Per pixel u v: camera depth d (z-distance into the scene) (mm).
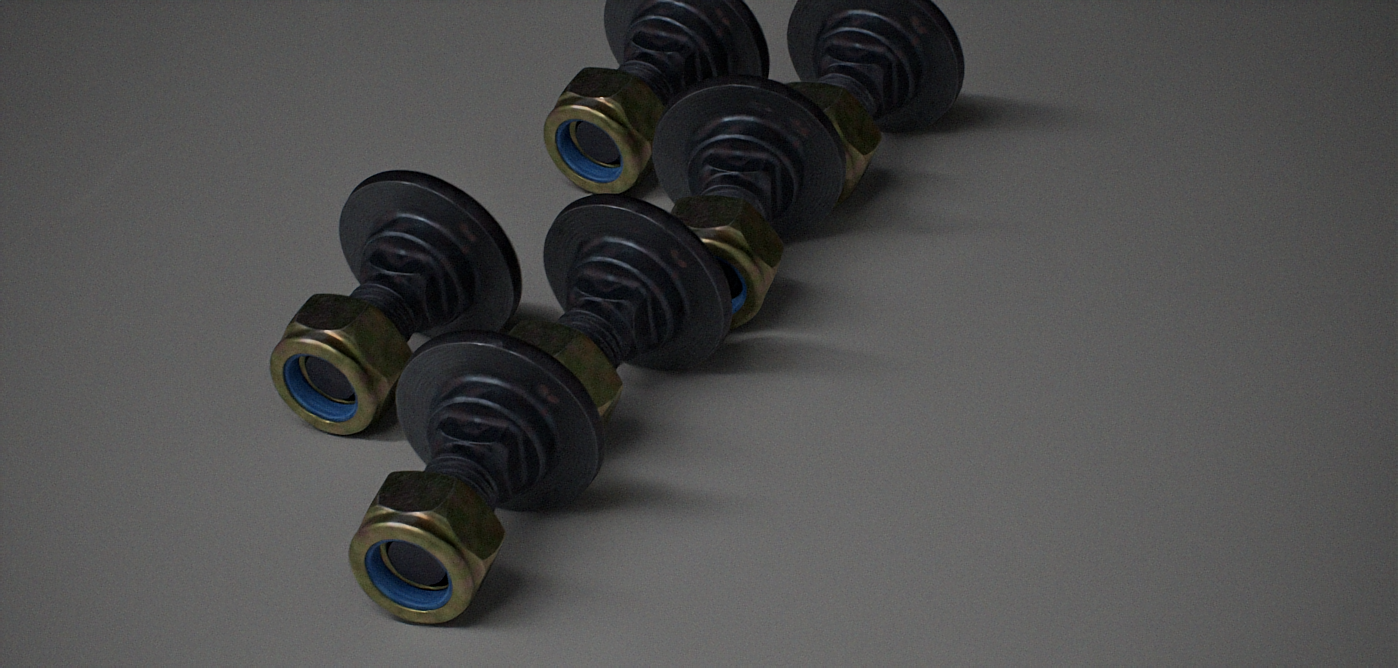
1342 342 631
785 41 762
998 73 739
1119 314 648
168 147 748
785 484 609
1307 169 688
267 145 744
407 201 648
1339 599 563
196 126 756
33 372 670
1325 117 706
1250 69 728
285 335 633
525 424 592
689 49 715
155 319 684
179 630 590
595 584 589
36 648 589
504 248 645
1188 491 595
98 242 714
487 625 582
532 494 607
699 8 716
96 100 772
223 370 664
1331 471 596
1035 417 620
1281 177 687
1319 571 571
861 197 697
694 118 672
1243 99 717
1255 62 731
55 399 661
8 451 646
